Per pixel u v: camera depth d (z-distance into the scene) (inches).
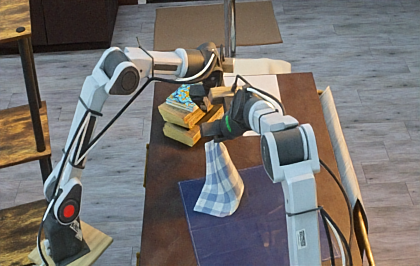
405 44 161.95
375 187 121.05
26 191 123.04
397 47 160.87
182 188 67.07
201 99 66.94
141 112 142.14
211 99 59.03
